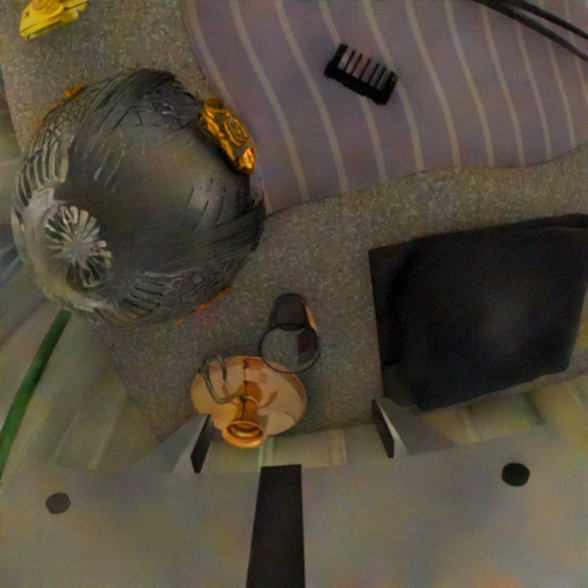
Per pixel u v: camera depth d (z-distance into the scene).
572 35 0.179
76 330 0.727
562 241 0.248
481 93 0.215
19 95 0.201
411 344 0.322
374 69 0.200
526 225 0.260
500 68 0.204
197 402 0.348
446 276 0.277
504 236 0.246
